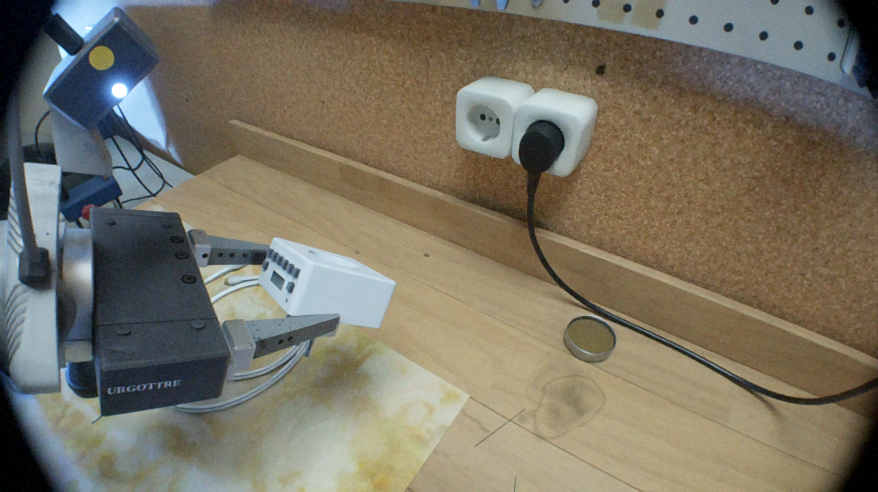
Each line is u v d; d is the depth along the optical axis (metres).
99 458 0.325
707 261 0.399
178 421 0.361
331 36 0.510
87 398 0.371
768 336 0.379
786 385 0.391
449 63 0.440
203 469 0.328
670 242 0.412
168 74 0.816
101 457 0.326
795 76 0.273
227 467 0.331
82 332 0.165
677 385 0.398
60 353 0.159
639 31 0.300
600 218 0.443
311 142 0.661
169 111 0.912
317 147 0.659
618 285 0.452
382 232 0.589
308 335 0.243
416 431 0.362
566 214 0.465
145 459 0.330
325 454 0.344
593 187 0.427
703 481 0.323
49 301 0.126
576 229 0.469
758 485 0.315
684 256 0.411
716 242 0.383
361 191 0.622
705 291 0.404
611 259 0.442
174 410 0.369
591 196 0.434
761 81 0.289
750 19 0.252
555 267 0.490
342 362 0.418
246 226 0.599
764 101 0.296
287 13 0.528
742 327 0.391
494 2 0.350
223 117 0.779
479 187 0.515
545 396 0.392
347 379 0.403
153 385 0.164
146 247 0.218
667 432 0.360
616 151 0.392
